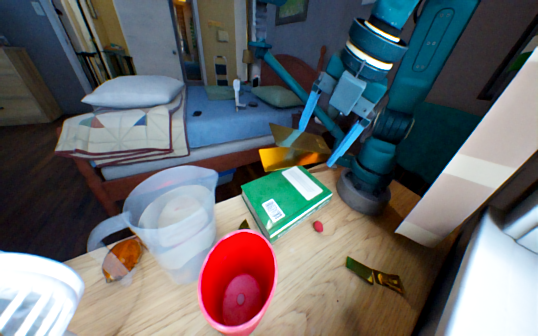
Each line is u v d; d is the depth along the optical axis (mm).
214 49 4201
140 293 244
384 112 349
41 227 1043
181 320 225
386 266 314
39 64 2166
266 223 326
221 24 3982
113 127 850
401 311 258
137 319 221
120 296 239
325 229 370
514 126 170
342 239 353
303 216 364
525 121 165
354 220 400
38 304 98
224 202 405
